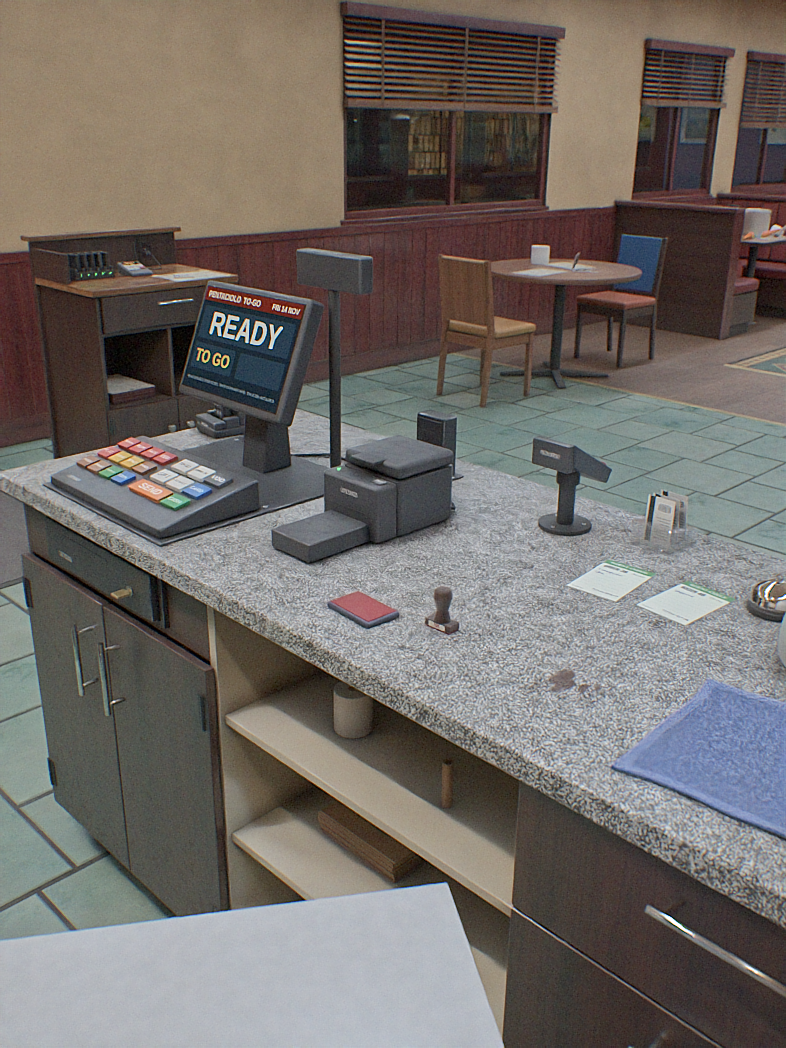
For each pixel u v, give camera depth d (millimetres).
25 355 5362
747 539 4333
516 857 1283
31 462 5184
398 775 1639
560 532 1844
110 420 4457
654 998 1171
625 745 1221
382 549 1775
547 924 1272
